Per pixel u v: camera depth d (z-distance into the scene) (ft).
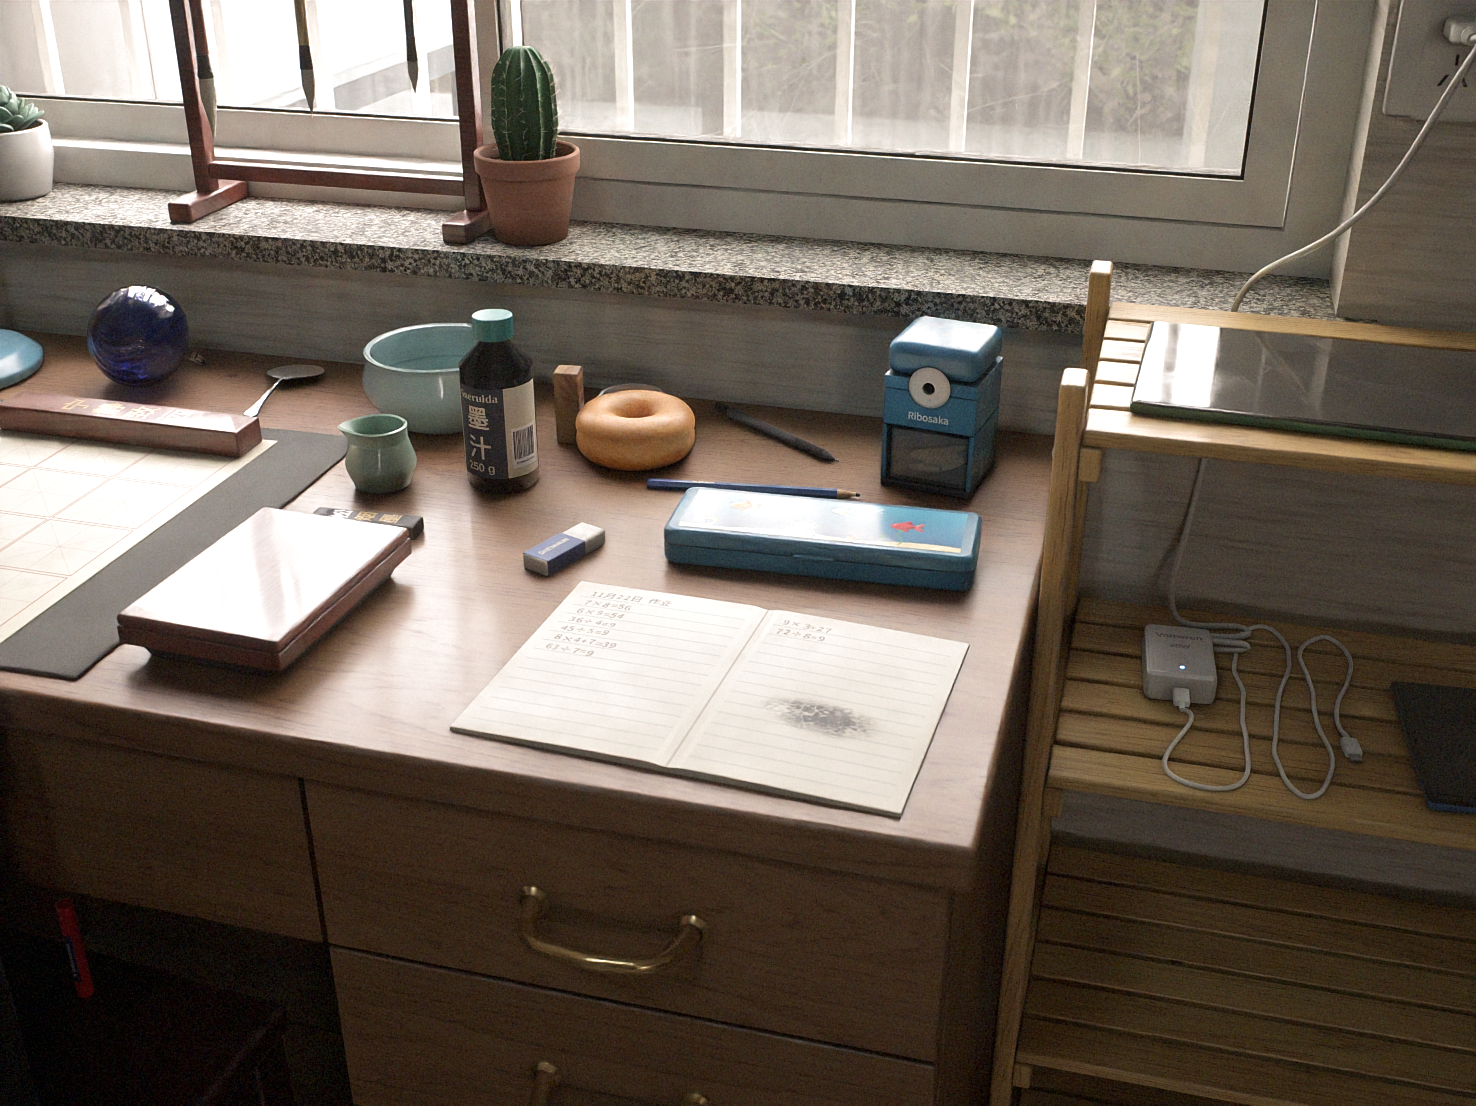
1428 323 3.888
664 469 3.996
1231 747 3.687
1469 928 4.386
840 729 2.907
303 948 5.870
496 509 3.780
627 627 3.249
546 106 4.336
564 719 2.937
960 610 3.345
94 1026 3.598
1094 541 4.374
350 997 3.235
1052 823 4.813
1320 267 4.215
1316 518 4.179
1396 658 4.056
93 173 5.080
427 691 3.046
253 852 3.124
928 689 3.045
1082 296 4.069
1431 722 3.730
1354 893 4.523
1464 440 3.110
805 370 4.377
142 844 3.199
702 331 4.407
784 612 3.301
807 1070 2.990
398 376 4.077
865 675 3.084
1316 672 3.991
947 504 3.818
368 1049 3.291
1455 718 3.745
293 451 4.064
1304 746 3.692
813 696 3.012
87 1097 3.406
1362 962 4.262
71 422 4.102
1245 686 3.930
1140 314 3.878
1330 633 4.170
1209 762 3.639
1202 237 4.262
